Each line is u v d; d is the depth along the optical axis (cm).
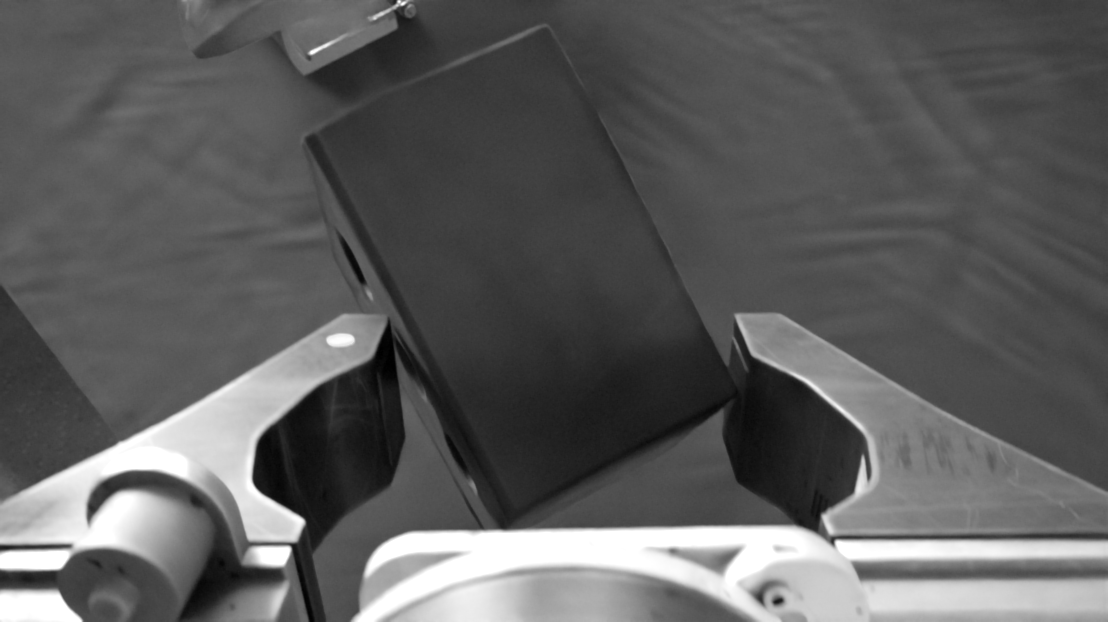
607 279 16.3
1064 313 31.1
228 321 32.2
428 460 29.9
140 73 36.8
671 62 36.0
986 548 11.1
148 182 34.7
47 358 119.3
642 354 16.5
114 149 35.3
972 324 31.1
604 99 35.4
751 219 33.0
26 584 10.7
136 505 9.6
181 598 9.5
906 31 36.2
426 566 8.9
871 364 30.6
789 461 15.8
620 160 16.3
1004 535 11.2
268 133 35.4
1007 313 31.2
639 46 36.4
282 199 34.1
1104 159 33.5
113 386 31.3
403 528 29.0
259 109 35.8
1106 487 28.7
